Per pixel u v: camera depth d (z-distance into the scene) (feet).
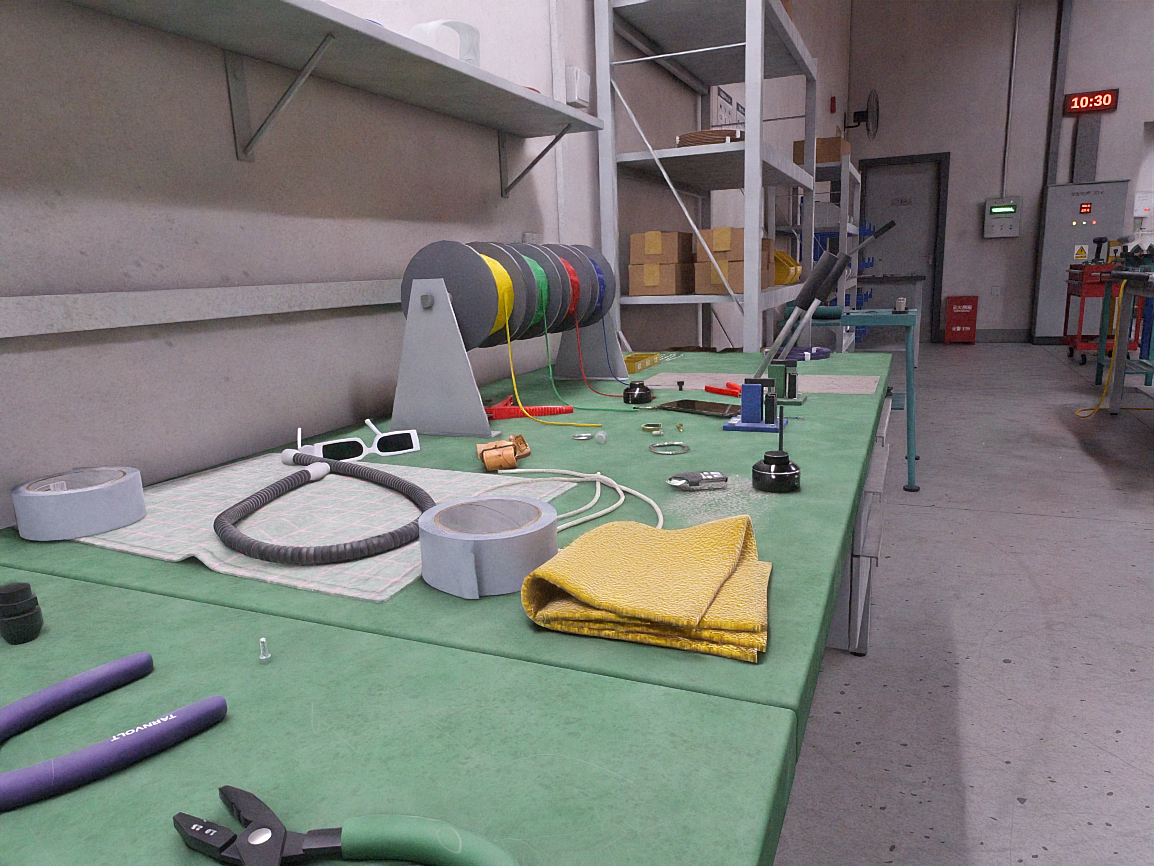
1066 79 27.225
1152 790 4.975
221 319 3.469
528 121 5.322
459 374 3.704
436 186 4.950
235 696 1.488
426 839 1.030
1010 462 12.828
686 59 8.824
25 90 2.671
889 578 8.399
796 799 5.016
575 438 3.598
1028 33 27.373
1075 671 6.408
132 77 3.026
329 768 1.258
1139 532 9.464
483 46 5.386
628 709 1.392
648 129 8.674
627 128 8.062
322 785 1.217
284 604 1.901
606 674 1.529
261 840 1.051
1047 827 4.690
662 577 1.787
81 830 1.138
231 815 1.157
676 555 1.906
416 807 1.158
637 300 7.456
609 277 5.171
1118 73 26.627
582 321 4.982
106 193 2.953
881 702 6.070
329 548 2.125
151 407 3.172
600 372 5.530
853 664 6.652
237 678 1.556
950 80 28.582
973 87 28.348
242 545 2.144
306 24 3.118
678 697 1.424
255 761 1.284
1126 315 15.684
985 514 10.330
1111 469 12.194
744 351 7.022
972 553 9.007
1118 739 5.502
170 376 3.246
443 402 3.773
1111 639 6.908
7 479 2.680
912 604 7.752
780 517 2.400
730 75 9.660
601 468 3.070
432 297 3.665
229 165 3.468
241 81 3.490
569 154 6.779
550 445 3.507
